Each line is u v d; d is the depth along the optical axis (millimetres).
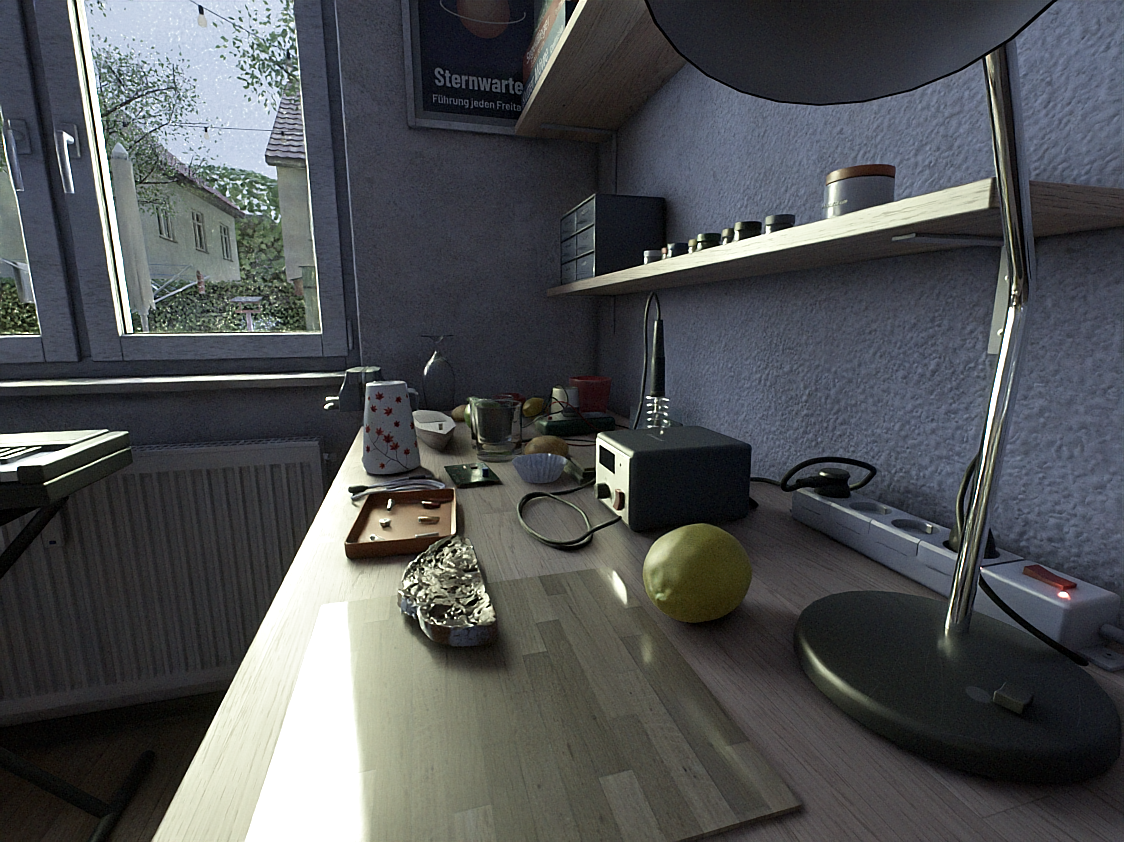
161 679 1279
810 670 337
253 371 1421
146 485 1206
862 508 565
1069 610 359
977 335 496
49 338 1271
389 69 1272
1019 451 466
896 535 486
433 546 513
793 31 240
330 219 1389
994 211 336
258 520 1276
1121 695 329
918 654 327
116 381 1216
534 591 455
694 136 959
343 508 669
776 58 242
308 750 287
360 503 687
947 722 280
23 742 1301
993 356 483
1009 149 285
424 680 342
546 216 1431
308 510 1310
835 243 471
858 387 632
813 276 694
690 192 983
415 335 1393
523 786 264
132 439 1261
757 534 581
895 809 253
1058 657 333
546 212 1429
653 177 1127
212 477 1239
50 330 1269
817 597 448
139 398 1250
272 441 1279
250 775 274
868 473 593
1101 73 398
